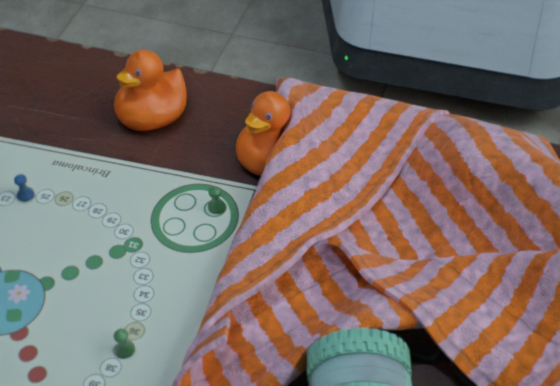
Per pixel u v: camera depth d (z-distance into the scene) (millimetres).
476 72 1510
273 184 866
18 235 875
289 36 1739
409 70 1540
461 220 850
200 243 865
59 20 1781
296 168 880
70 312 817
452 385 769
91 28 1764
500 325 757
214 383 764
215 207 884
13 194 909
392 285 780
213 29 1756
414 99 1621
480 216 836
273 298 819
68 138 965
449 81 1530
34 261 854
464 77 1520
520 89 1504
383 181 902
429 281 787
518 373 732
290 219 852
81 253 859
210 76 1025
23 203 901
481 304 769
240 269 815
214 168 934
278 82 993
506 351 739
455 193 857
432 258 842
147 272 844
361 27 1522
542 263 755
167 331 802
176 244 865
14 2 1821
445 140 890
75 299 826
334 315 797
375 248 857
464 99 1619
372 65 1553
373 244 860
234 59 1698
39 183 918
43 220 886
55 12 1798
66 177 922
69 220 886
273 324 801
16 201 903
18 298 827
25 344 796
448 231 855
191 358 738
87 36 1748
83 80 1024
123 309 818
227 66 1686
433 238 859
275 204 857
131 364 781
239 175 927
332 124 951
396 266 816
